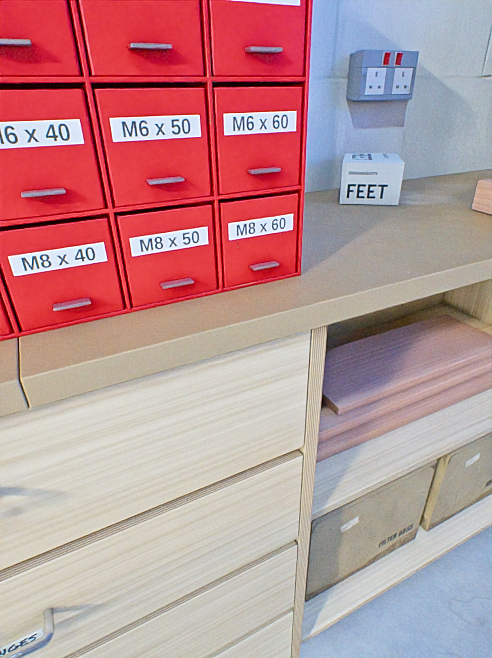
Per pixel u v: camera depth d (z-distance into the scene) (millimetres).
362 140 928
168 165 361
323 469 735
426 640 931
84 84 313
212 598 587
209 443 450
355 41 821
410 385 851
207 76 344
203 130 362
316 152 889
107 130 328
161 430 412
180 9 316
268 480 527
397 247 562
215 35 334
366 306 448
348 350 951
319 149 889
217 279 438
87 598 469
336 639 937
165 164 359
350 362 908
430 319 1075
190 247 403
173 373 388
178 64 331
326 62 813
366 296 442
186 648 614
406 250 550
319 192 912
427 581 1045
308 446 534
